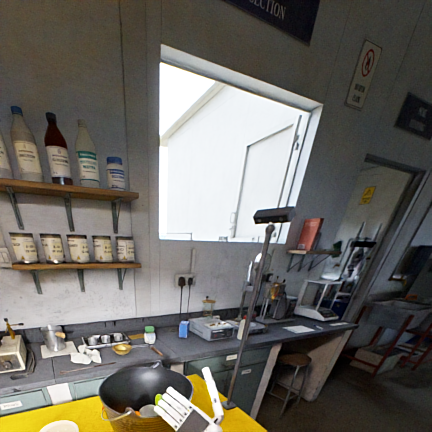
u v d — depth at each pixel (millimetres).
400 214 2371
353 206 4809
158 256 1569
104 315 1634
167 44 1073
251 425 964
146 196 1351
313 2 1200
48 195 1176
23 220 1194
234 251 1783
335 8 1253
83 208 1268
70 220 1267
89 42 980
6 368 1125
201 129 2923
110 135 1158
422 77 1658
